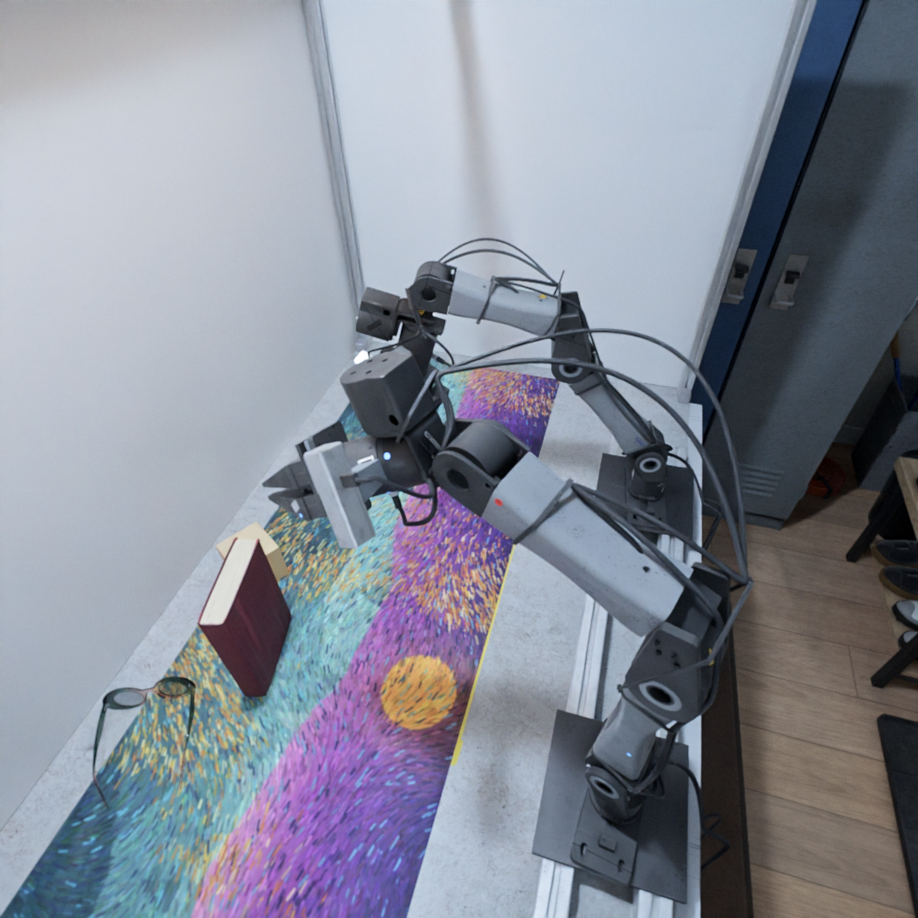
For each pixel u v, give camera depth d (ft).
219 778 2.782
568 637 3.282
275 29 3.437
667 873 2.369
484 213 4.321
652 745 2.205
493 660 3.191
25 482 2.442
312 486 1.881
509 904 2.427
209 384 3.457
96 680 3.030
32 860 2.560
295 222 4.011
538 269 3.063
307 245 4.213
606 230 4.160
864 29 3.976
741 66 3.325
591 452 4.344
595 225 4.157
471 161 4.093
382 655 3.216
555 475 1.668
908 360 7.470
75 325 2.531
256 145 3.466
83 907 2.436
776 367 5.821
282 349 4.149
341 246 4.706
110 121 2.511
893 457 7.375
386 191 4.415
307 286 4.317
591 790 2.539
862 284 5.075
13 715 2.594
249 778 2.781
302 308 4.307
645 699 1.693
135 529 3.098
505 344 5.059
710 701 1.623
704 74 3.397
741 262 5.225
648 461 3.477
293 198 3.934
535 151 3.934
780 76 3.233
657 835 2.464
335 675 3.138
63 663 2.805
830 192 4.677
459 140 4.020
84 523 2.772
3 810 2.635
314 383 4.696
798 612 6.553
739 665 6.120
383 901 2.437
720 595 1.594
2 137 2.107
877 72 4.107
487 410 4.702
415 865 2.525
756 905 4.687
